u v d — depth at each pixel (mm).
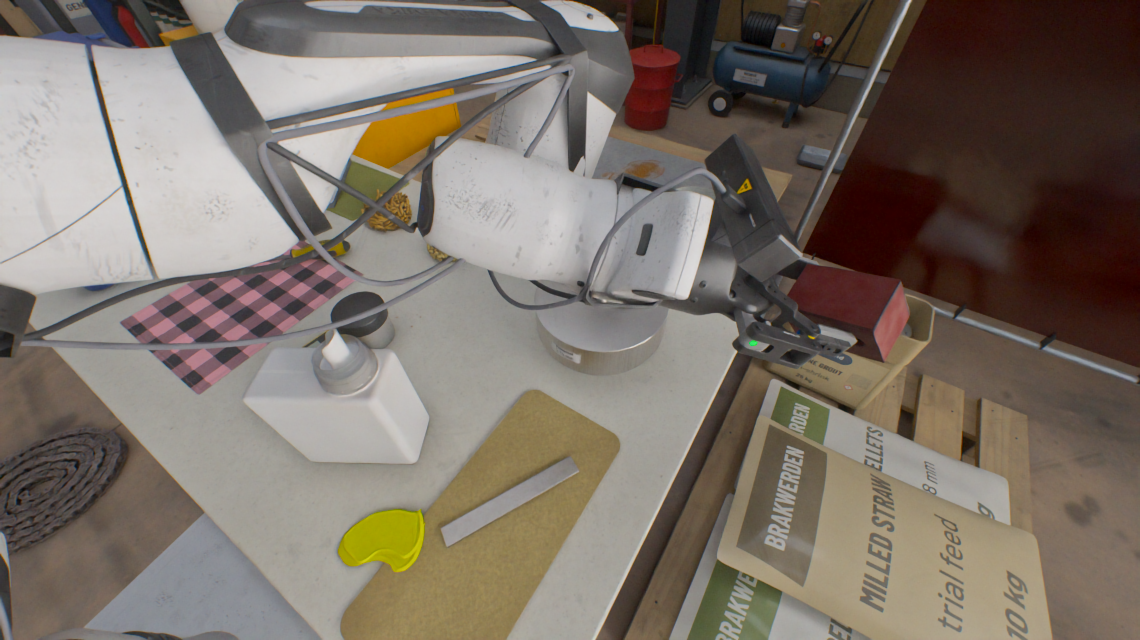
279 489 565
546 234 283
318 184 237
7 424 1505
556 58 271
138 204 188
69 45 187
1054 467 1379
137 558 1226
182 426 625
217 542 677
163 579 644
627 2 2687
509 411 633
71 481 1328
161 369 691
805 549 912
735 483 1155
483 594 483
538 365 691
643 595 1084
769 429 1132
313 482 570
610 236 272
